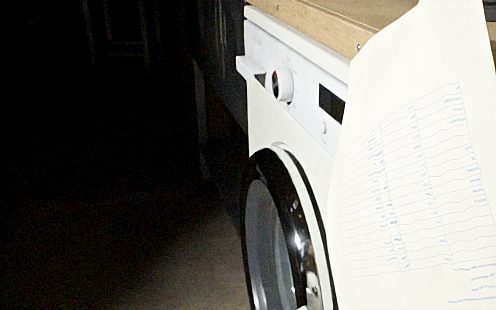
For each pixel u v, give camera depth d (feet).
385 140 1.402
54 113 10.383
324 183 2.488
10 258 5.999
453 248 1.285
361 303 1.594
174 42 15.617
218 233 6.546
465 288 1.287
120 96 11.427
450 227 1.279
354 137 1.613
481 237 1.226
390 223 1.420
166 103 11.052
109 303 5.333
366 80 1.646
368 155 1.483
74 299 5.379
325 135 2.356
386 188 1.409
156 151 8.792
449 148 1.244
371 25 1.800
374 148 1.451
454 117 1.226
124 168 8.181
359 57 1.749
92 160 8.428
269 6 2.663
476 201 1.216
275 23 2.903
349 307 1.650
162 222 6.759
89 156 8.565
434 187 1.289
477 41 1.173
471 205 1.227
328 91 2.250
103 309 5.250
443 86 1.240
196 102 7.051
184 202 7.241
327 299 2.522
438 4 1.235
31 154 8.598
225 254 6.141
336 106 2.185
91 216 6.864
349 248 1.609
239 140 7.422
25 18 18.497
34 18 18.516
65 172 8.020
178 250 6.199
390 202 1.405
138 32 17.711
